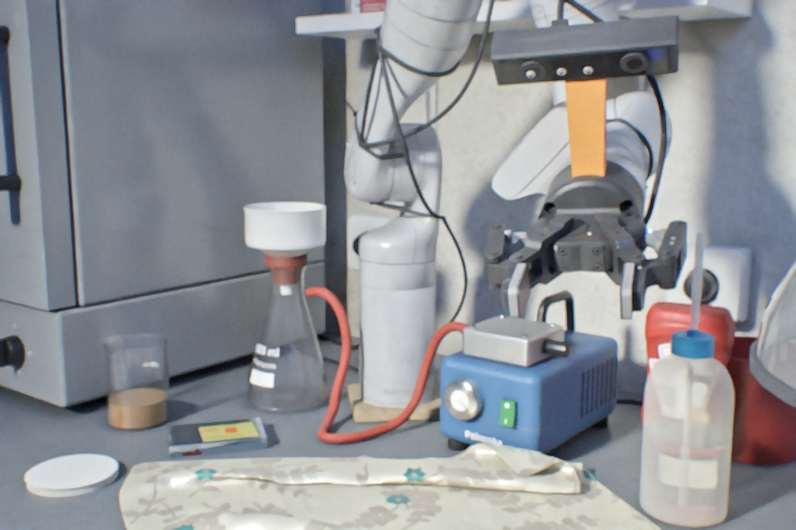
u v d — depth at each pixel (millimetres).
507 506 817
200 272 1177
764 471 911
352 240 1357
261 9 1210
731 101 1031
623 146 716
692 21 1046
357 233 1349
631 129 754
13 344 1065
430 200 1023
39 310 1043
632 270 555
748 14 992
